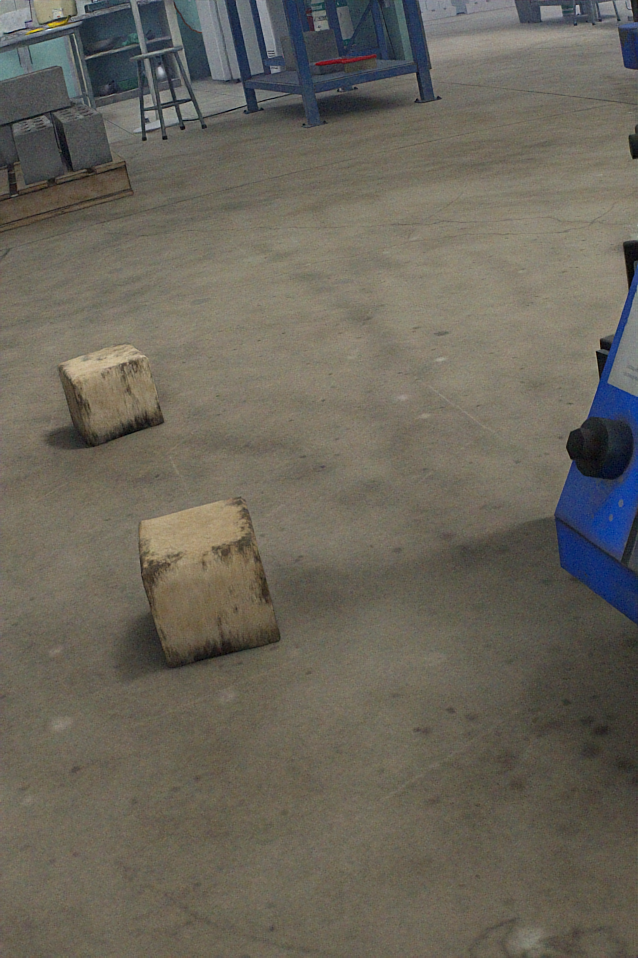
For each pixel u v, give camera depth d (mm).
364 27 7149
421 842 868
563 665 1043
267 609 1168
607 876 790
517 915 776
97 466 1739
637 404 912
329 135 4655
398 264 2475
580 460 919
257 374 1981
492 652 1087
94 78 10119
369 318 2150
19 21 9701
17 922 860
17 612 1354
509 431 1550
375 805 920
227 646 1176
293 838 902
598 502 938
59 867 916
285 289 2468
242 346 2149
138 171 4858
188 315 2436
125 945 820
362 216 3012
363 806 922
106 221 3807
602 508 931
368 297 2282
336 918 810
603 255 2247
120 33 10040
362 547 1334
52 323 2637
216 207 3589
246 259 2813
